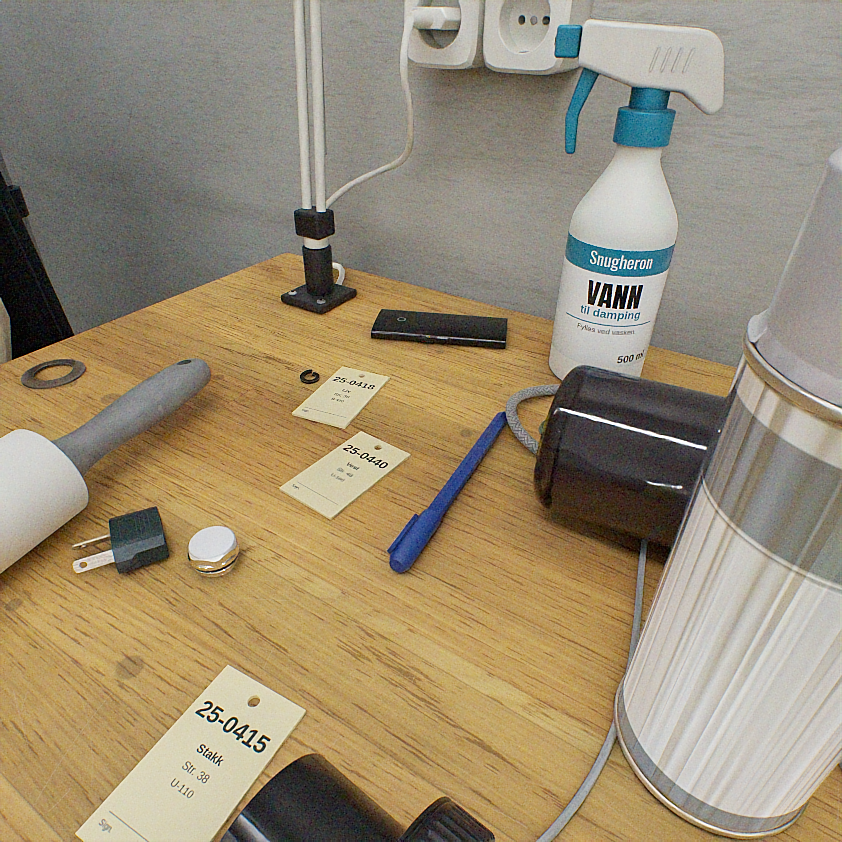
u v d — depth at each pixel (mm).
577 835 198
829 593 134
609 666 249
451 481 331
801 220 422
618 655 253
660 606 187
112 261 928
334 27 544
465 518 320
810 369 122
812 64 380
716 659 164
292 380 437
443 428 389
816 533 130
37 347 596
